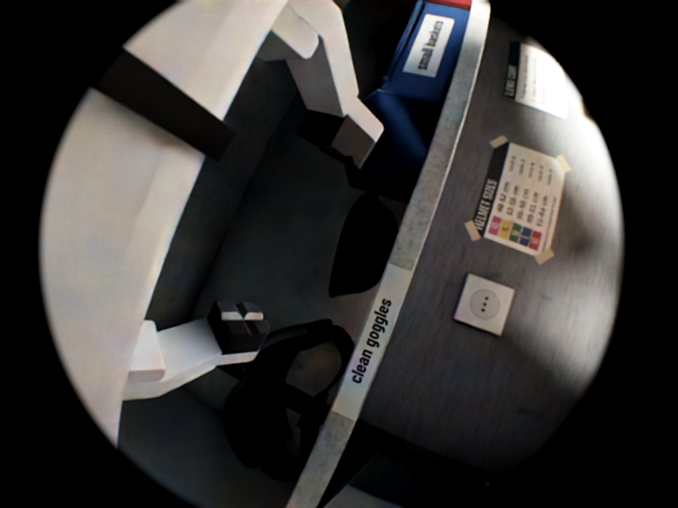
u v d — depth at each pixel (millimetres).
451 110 199
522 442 360
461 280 437
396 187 385
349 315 461
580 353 370
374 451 337
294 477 237
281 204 534
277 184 546
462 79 203
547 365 380
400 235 186
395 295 177
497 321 404
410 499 374
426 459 347
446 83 210
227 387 475
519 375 386
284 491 321
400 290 177
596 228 405
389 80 219
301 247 506
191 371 76
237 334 82
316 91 66
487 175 465
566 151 444
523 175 452
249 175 491
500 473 337
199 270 451
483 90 503
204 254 449
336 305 469
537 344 391
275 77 451
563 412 354
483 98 500
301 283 490
